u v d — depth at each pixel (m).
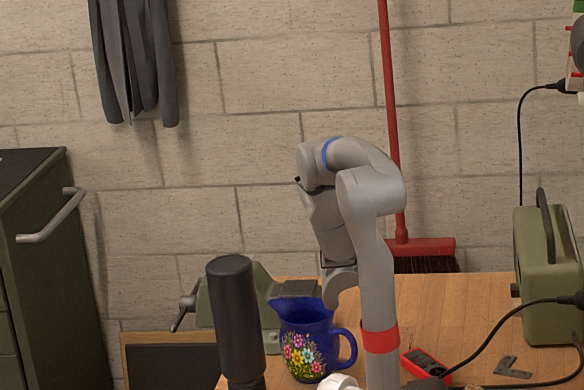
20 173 2.918
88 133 3.104
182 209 3.139
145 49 2.870
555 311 1.883
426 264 2.935
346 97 2.926
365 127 2.947
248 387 1.806
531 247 1.936
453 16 2.794
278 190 3.063
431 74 2.860
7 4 3.003
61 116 3.099
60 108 3.091
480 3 2.770
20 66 3.065
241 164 3.054
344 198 1.372
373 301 1.443
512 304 1.925
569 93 2.660
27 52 3.045
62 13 2.984
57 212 3.038
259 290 2.001
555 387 1.802
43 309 2.934
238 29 2.910
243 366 1.783
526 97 2.837
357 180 1.366
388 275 1.431
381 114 2.926
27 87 3.085
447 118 2.897
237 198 3.095
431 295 2.142
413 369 1.881
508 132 2.881
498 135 2.889
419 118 2.911
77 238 3.163
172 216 3.153
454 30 2.807
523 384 1.808
